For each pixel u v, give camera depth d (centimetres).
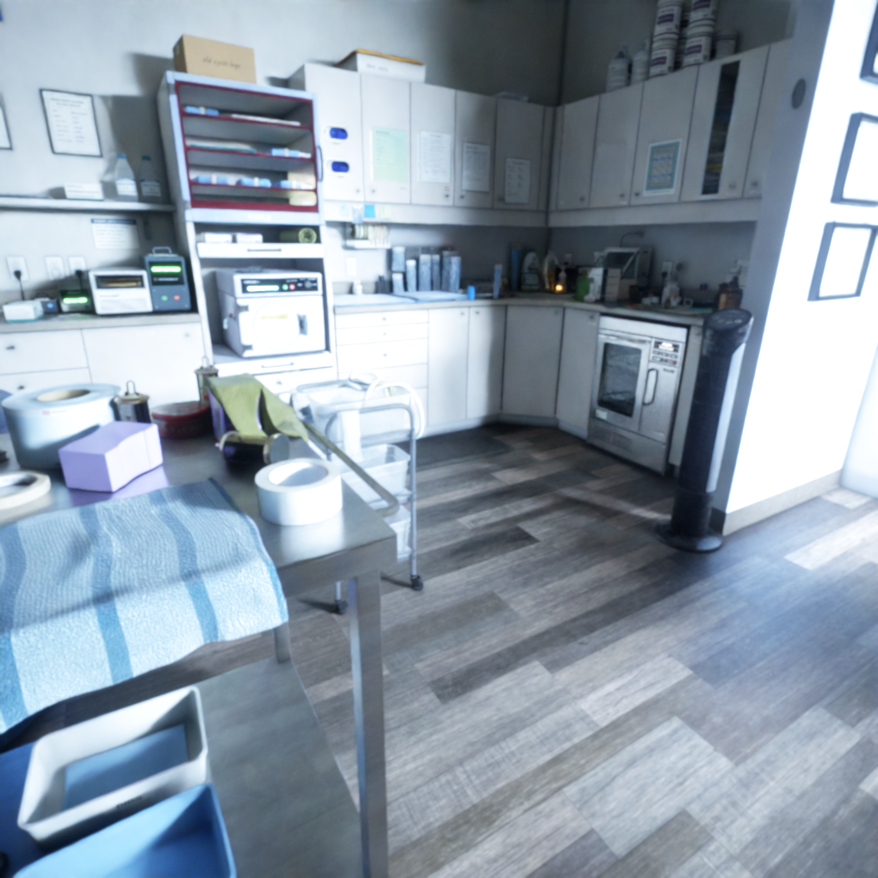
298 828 100.4
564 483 294.7
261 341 284.6
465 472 307.5
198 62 250.1
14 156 259.0
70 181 272.4
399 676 161.9
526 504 270.3
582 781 130.7
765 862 113.9
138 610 52.8
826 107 192.4
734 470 235.2
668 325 287.1
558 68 396.4
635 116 314.2
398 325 321.6
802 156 193.7
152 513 71.0
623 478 301.8
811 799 127.1
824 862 114.0
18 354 232.2
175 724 120.9
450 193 344.9
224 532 66.6
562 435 369.2
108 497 76.2
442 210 347.7
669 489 288.7
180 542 64.1
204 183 255.2
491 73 370.9
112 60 267.1
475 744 140.1
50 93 258.2
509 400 378.7
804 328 229.5
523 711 150.2
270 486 69.1
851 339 254.8
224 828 92.1
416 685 158.7
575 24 381.4
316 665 165.8
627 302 339.9
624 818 122.4
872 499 279.7
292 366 292.1
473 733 143.3
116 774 109.3
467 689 157.4
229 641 175.3
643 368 302.4
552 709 150.9
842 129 201.3
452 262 365.5
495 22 361.8
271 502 68.6
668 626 184.5
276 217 275.5
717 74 270.3
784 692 157.6
